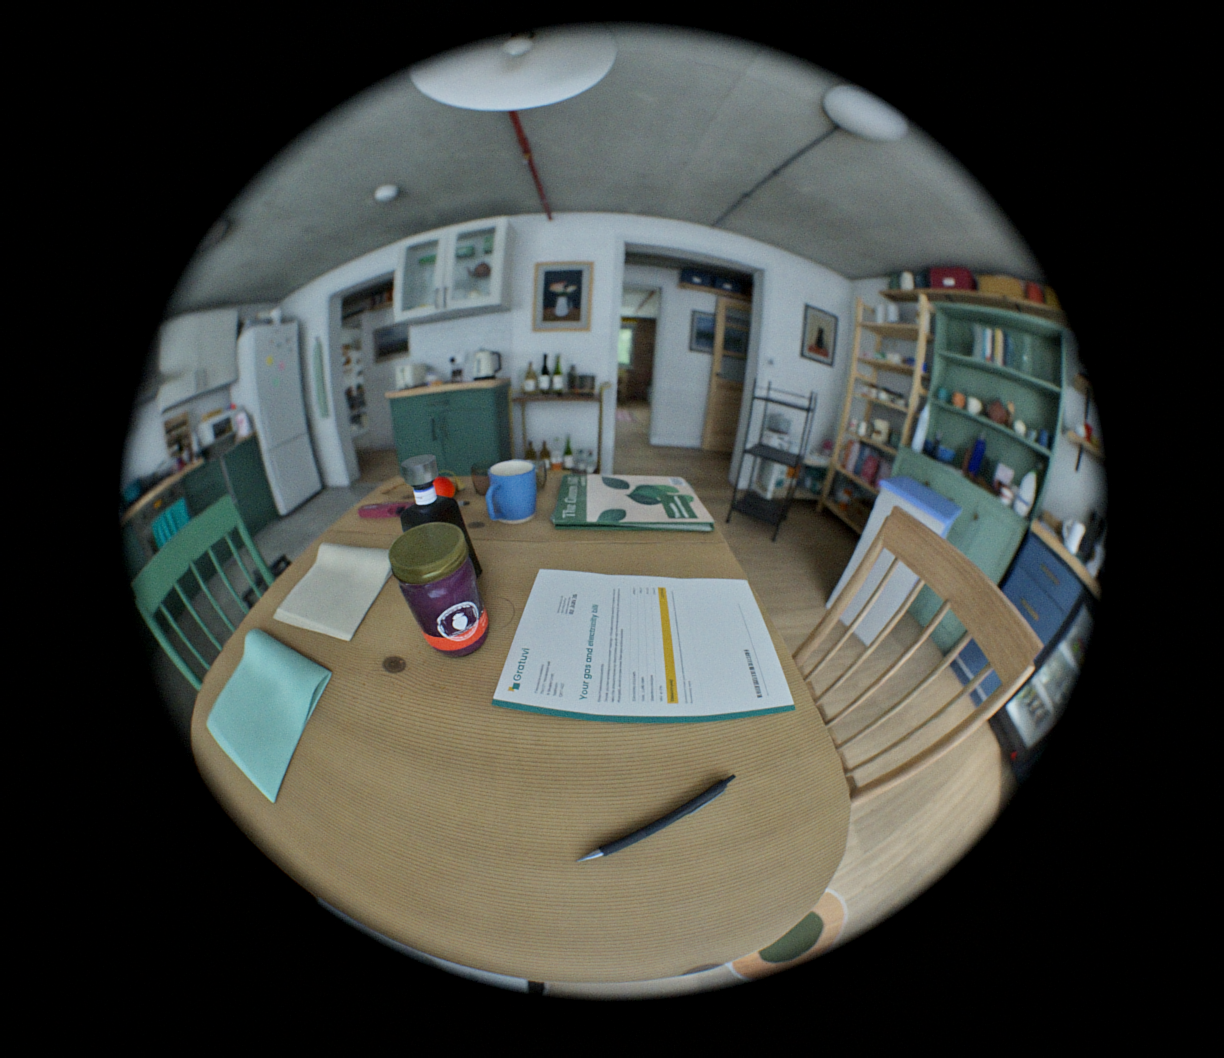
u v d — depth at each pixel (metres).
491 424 1.880
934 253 0.573
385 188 0.610
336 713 0.164
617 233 1.594
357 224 0.838
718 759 0.188
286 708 0.132
